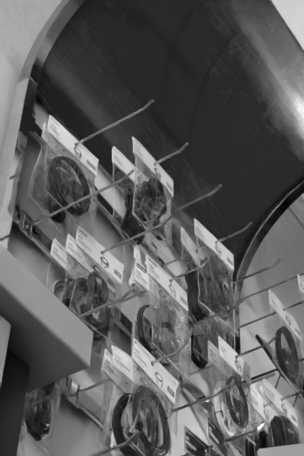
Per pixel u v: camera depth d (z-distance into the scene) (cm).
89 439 172.7
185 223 235.9
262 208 254.4
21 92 195.1
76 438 169.5
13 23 212.4
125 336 197.3
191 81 233.2
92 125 215.0
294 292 298.8
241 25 230.1
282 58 236.4
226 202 247.0
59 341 61.1
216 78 235.5
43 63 203.8
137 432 137.8
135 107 225.8
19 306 59.1
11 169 178.9
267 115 244.5
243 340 246.6
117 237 210.6
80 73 214.4
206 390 218.6
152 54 226.2
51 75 207.3
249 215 252.4
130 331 195.0
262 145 248.0
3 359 57.4
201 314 200.7
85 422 173.7
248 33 231.5
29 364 62.6
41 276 179.7
